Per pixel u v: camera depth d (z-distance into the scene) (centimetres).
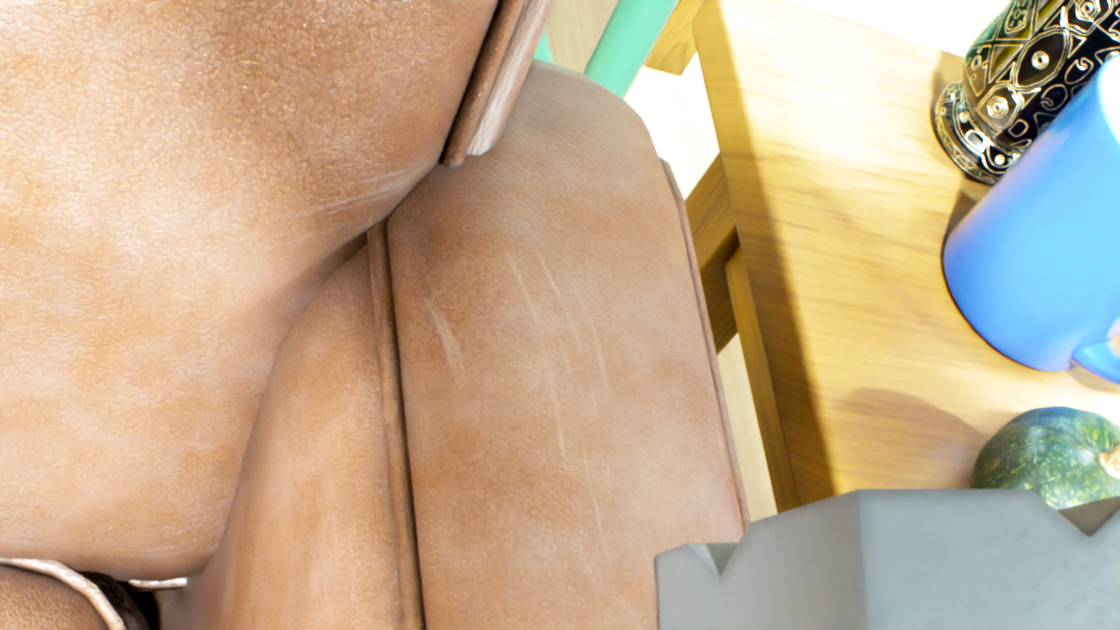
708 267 66.8
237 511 49.7
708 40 61.6
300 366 44.8
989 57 59.2
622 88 99.3
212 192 40.3
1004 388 57.6
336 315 44.1
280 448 44.9
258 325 44.7
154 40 36.2
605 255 45.3
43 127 37.2
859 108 61.7
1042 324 56.4
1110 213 52.0
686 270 47.8
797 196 57.2
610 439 42.0
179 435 47.2
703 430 44.3
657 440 42.9
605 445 41.8
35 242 39.8
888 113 62.4
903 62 64.7
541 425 41.2
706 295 68.6
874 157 60.6
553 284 43.7
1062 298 55.2
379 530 40.6
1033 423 50.8
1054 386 59.1
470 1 39.5
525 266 43.6
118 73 36.6
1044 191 53.7
